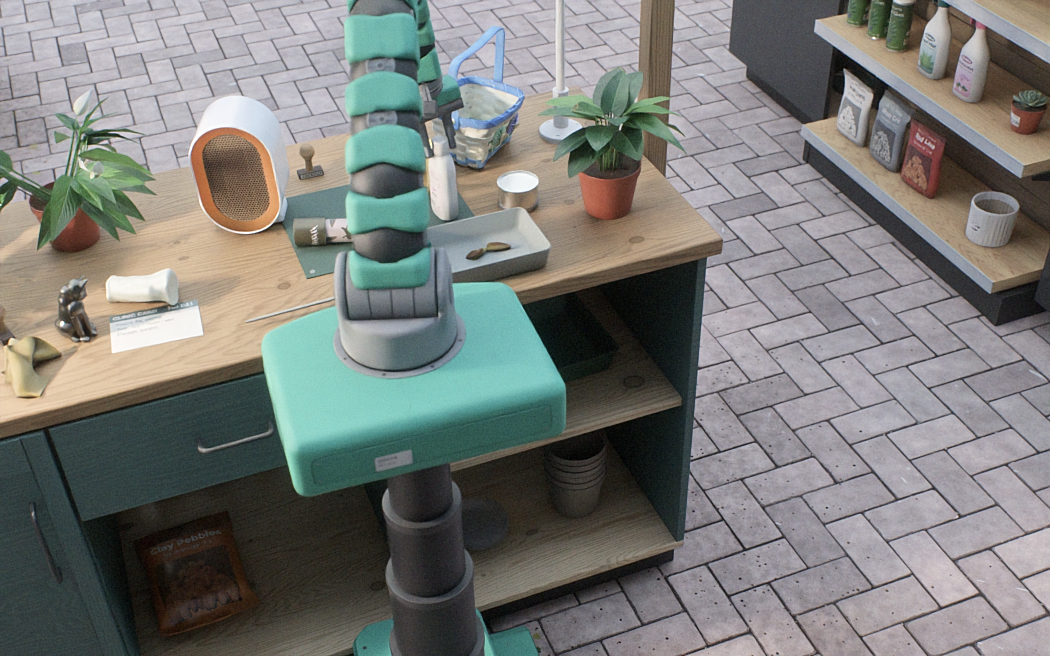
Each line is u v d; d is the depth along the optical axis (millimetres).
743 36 4555
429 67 2061
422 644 1998
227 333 2034
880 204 3854
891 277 3676
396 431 1582
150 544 2698
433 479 1798
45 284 2160
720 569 2804
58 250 2241
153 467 2038
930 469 3034
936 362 3355
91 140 2263
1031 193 3604
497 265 2103
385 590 2641
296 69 4890
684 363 2426
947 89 3483
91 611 2170
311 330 1734
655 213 2282
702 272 2268
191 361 1979
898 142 3783
